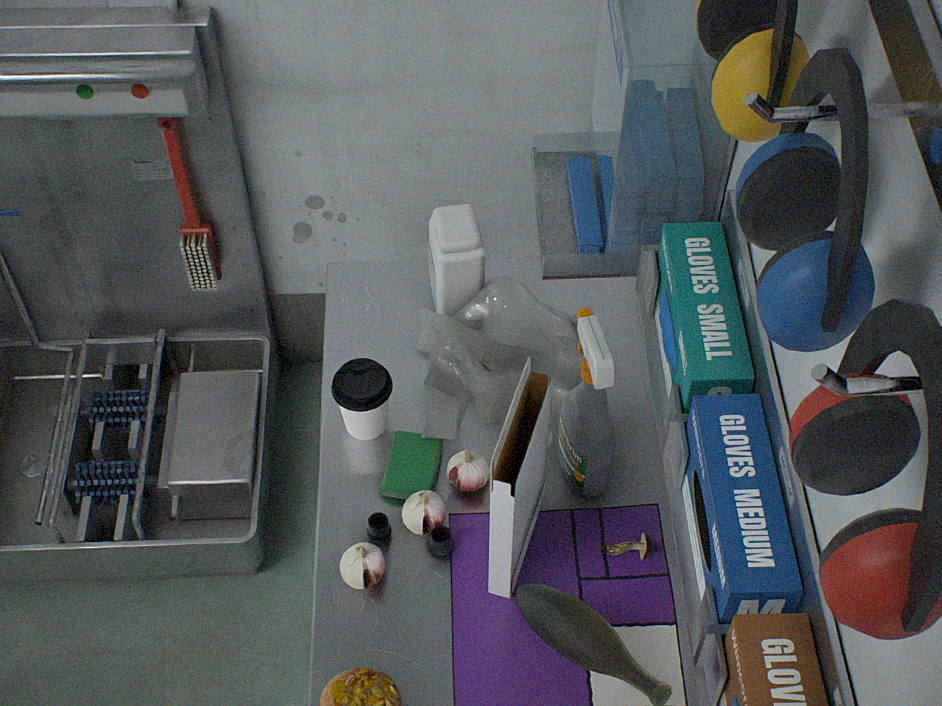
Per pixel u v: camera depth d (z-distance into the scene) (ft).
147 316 8.927
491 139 7.926
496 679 5.096
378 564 5.244
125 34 6.939
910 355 2.326
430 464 5.631
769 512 3.923
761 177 3.028
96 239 8.301
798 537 3.822
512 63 7.464
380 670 5.129
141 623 8.382
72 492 8.615
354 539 5.491
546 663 5.134
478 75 7.527
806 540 3.742
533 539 5.475
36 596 8.514
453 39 7.317
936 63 2.687
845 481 2.718
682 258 4.559
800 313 2.847
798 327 2.880
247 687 8.103
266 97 7.618
